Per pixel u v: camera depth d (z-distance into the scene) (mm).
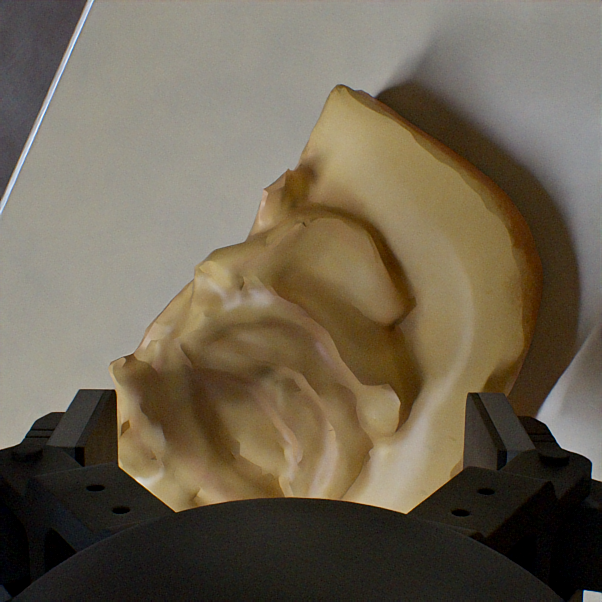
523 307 239
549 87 256
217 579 94
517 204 263
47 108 315
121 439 251
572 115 255
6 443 338
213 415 250
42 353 328
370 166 242
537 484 169
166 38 296
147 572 99
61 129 314
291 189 241
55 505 163
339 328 238
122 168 307
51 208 319
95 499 162
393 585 94
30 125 668
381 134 242
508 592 102
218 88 291
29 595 108
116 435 237
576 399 263
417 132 244
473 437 227
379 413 244
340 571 95
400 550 102
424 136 245
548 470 189
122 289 313
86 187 313
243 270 234
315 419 248
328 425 247
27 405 333
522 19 256
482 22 260
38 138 317
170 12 294
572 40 252
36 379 330
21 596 110
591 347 260
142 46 299
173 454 247
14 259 327
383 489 253
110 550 107
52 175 317
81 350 321
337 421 246
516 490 167
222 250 237
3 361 334
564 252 260
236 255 234
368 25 272
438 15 264
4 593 190
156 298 308
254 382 246
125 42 301
